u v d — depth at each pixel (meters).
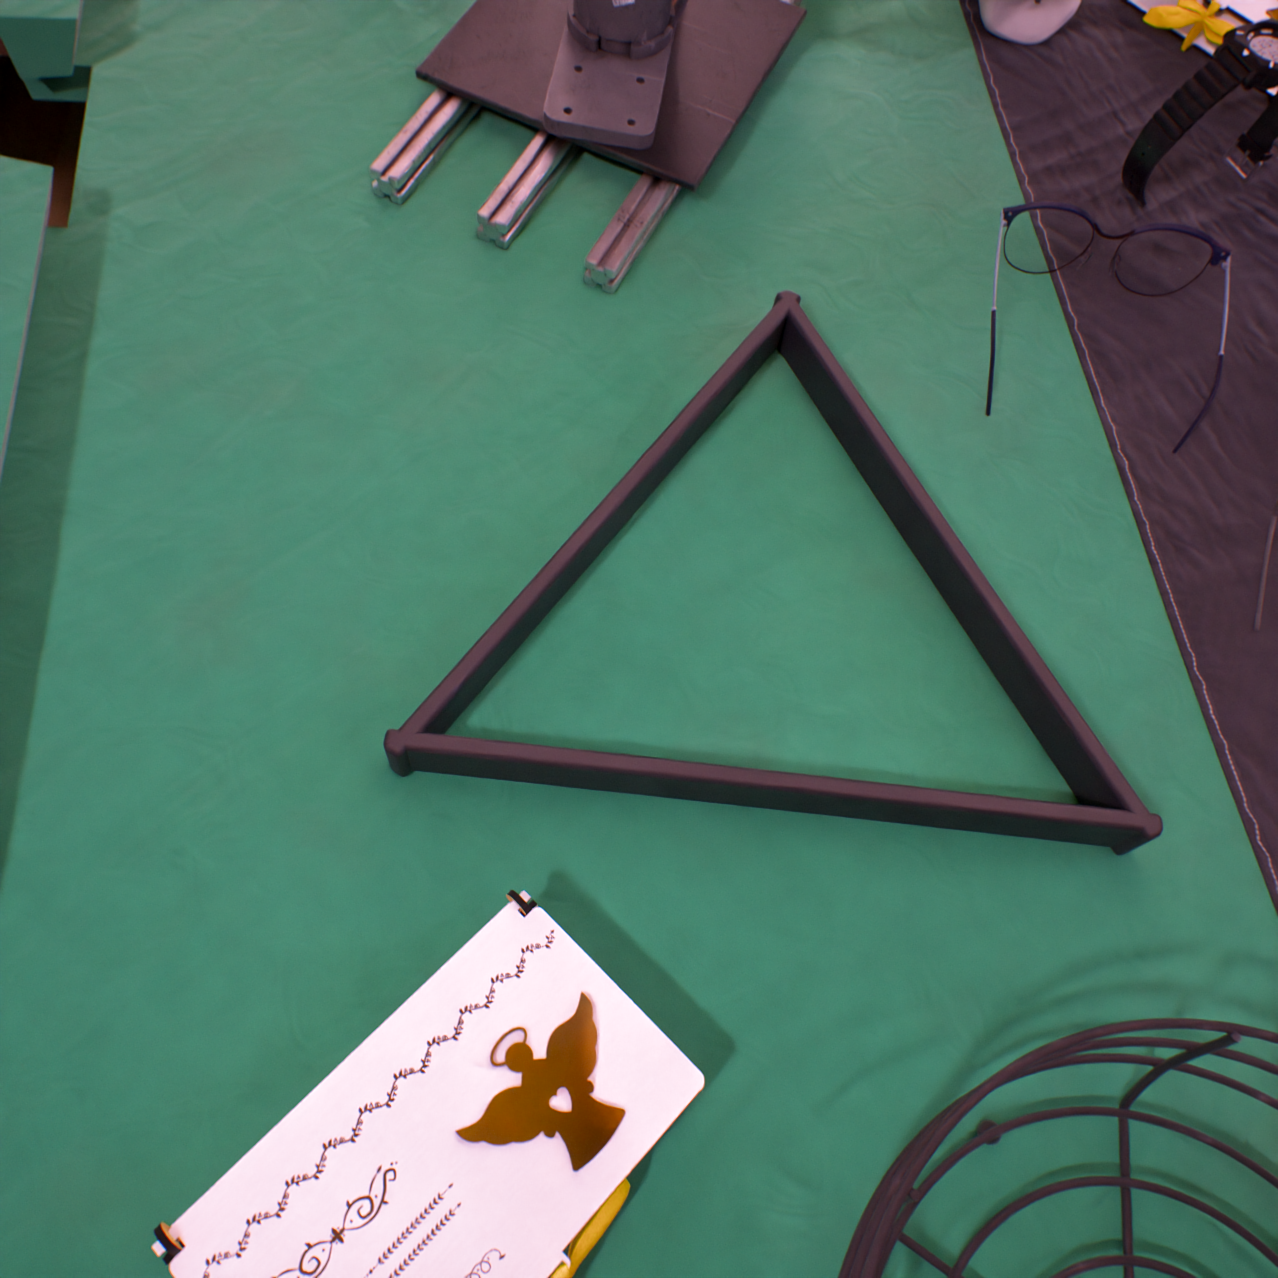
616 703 0.539
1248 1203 0.464
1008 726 0.554
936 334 0.670
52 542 0.551
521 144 0.711
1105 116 0.773
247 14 0.740
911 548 0.593
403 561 0.565
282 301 0.634
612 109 0.680
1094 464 0.635
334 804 0.504
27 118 0.853
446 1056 0.428
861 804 0.502
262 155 0.684
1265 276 0.715
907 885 0.511
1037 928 0.508
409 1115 0.418
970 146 0.749
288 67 0.721
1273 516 0.590
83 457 0.575
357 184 0.681
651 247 0.681
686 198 0.703
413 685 0.534
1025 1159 0.463
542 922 0.454
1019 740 0.551
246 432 0.591
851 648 0.566
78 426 0.583
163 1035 0.454
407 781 0.512
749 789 0.496
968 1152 0.450
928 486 0.617
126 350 0.608
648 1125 0.424
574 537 0.543
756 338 0.613
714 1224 0.441
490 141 0.709
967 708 0.556
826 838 0.518
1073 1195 0.459
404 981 0.472
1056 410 0.651
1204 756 0.556
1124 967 0.504
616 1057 0.433
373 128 0.704
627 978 0.481
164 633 0.534
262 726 0.517
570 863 0.501
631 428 0.617
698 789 0.502
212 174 0.673
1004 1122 0.457
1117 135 0.765
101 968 0.464
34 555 0.547
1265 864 0.532
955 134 0.753
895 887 0.510
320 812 0.501
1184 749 0.557
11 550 0.547
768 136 0.736
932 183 0.730
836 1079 0.470
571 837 0.507
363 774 0.511
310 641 0.539
